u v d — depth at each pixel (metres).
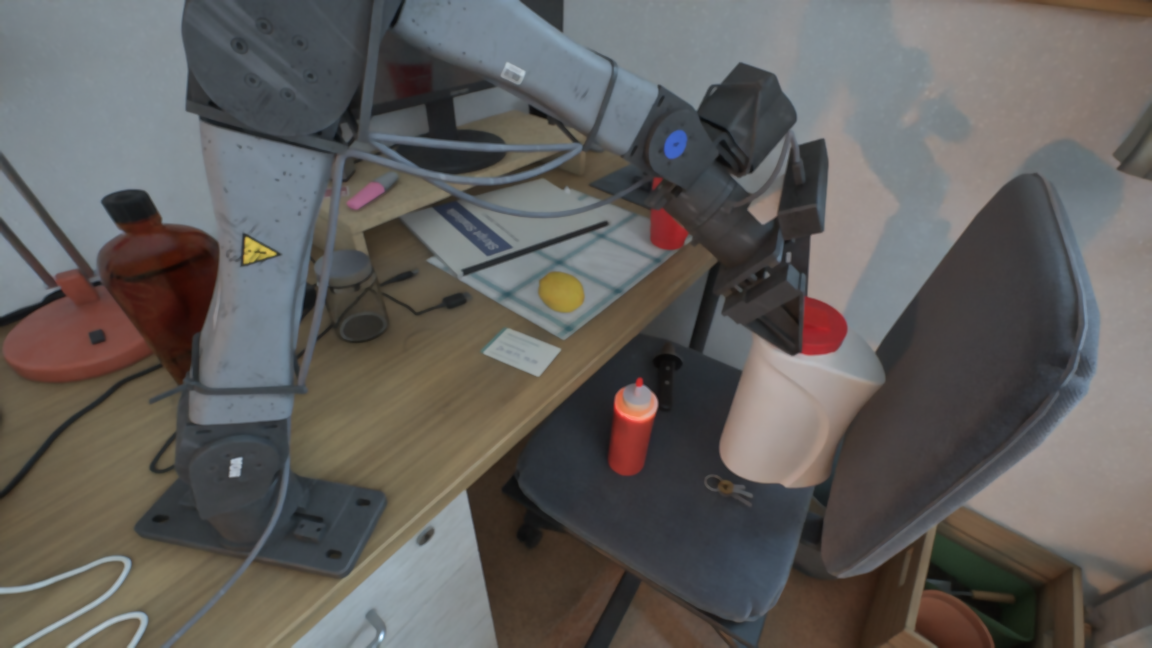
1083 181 0.707
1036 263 0.382
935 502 0.381
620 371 0.925
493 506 1.238
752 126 0.406
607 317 0.663
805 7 0.804
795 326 0.459
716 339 1.276
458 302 0.655
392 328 0.620
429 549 0.518
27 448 0.462
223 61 0.206
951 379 0.415
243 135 0.229
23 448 0.461
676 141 0.359
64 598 0.369
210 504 0.341
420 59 0.682
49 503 0.423
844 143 0.869
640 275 0.742
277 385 0.317
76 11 0.547
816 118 0.876
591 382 0.901
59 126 0.575
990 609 1.102
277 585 0.384
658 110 0.343
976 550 1.096
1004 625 1.064
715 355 1.306
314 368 0.561
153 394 0.519
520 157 0.848
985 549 1.081
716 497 0.735
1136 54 0.619
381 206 0.685
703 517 0.709
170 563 0.392
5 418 0.485
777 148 0.943
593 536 0.696
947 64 0.733
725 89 0.410
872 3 0.750
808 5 0.800
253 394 0.312
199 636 0.355
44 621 0.357
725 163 0.436
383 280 0.696
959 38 0.711
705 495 0.736
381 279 0.698
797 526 0.717
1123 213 0.698
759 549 0.679
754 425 0.573
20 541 0.398
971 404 0.363
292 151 0.243
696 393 0.894
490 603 1.066
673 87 1.007
